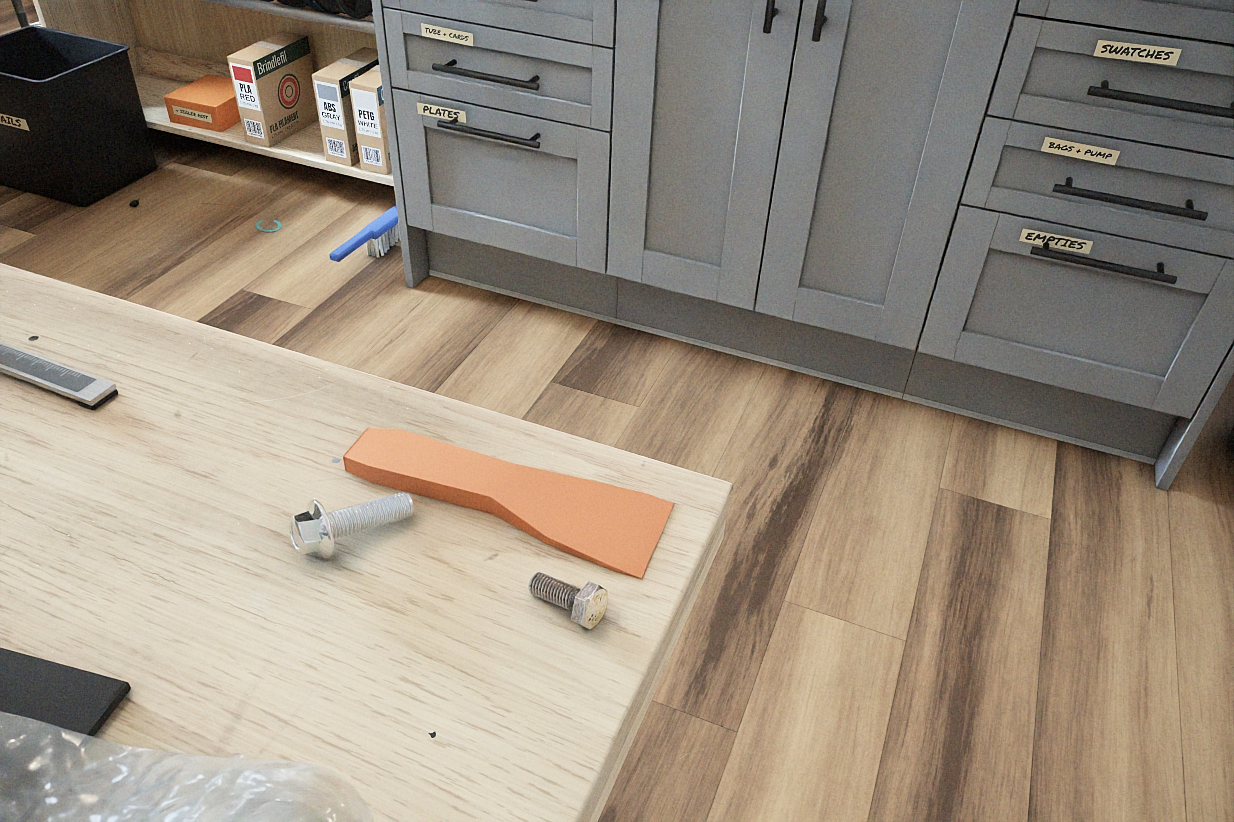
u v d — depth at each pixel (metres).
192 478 0.443
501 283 2.028
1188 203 1.356
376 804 0.326
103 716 0.343
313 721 0.349
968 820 1.174
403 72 1.740
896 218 1.553
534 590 0.392
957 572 1.483
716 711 1.277
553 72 1.635
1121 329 1.519
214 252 2.126
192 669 0.364
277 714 0.351
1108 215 1.419
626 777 1.199
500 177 1.802
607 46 1.563
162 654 0.369
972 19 1.336
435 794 0.329
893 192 1.530
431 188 1.879
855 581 1.461
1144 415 1.650
